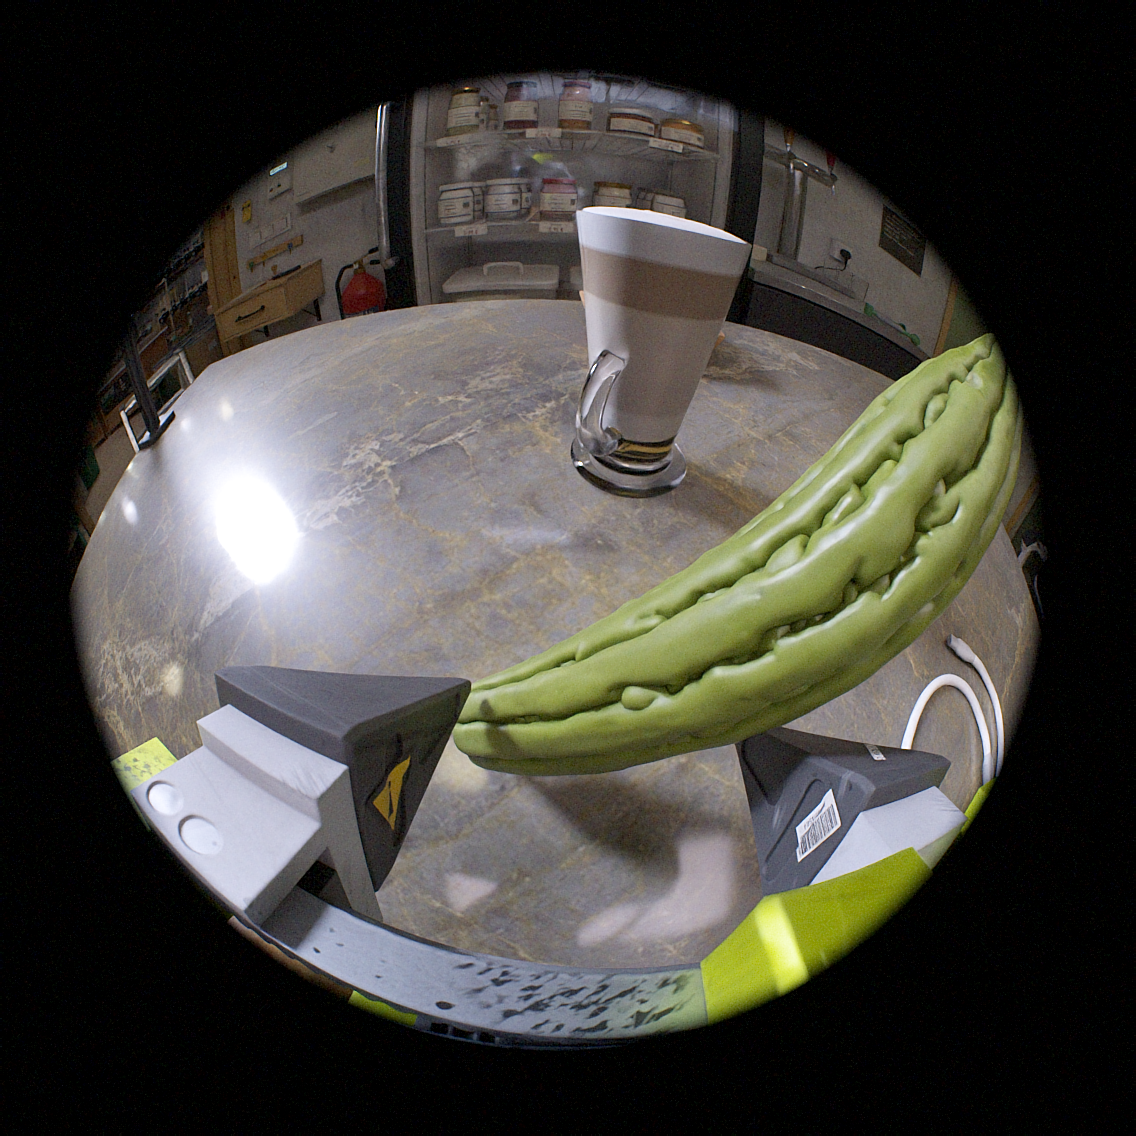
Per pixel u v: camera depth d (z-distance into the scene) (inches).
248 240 29.22
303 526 8.31
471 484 9.13
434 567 7.78
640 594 7.58
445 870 4.56
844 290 27.34
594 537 8.33
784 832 2.07
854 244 29.86
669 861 4.73
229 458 10.01
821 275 27.22
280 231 30.44
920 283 28.79
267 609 6.98
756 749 3.04
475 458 9.67
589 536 8.34
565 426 10.52
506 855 4.81
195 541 7.95
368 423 10.63
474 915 4.11
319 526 8.32
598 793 5.46
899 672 6.42
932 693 5.97
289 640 6.64
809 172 18.77
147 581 7.00
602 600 7.48
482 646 6.87
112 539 7.85
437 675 6.51
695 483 9.43
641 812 5.26
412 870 4.48
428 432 10.30
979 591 7.74
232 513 8.55
